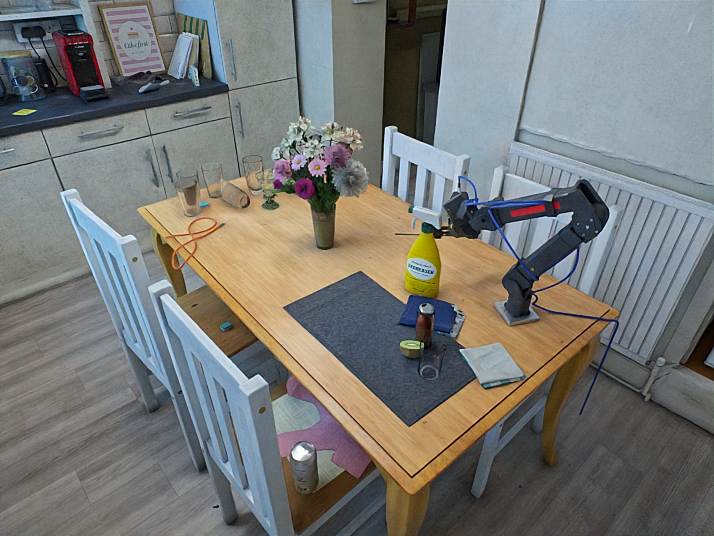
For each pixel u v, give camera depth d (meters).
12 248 2.391
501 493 1.704
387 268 1.538
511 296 1.293
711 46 1.457
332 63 2.795
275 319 1.333
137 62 2.834
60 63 2.642
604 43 1.673
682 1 1.467
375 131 3.273
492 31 1.945
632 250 1.781
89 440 1.868
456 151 2.318
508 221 1.209
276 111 3.064
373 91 3.102
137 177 2.653
